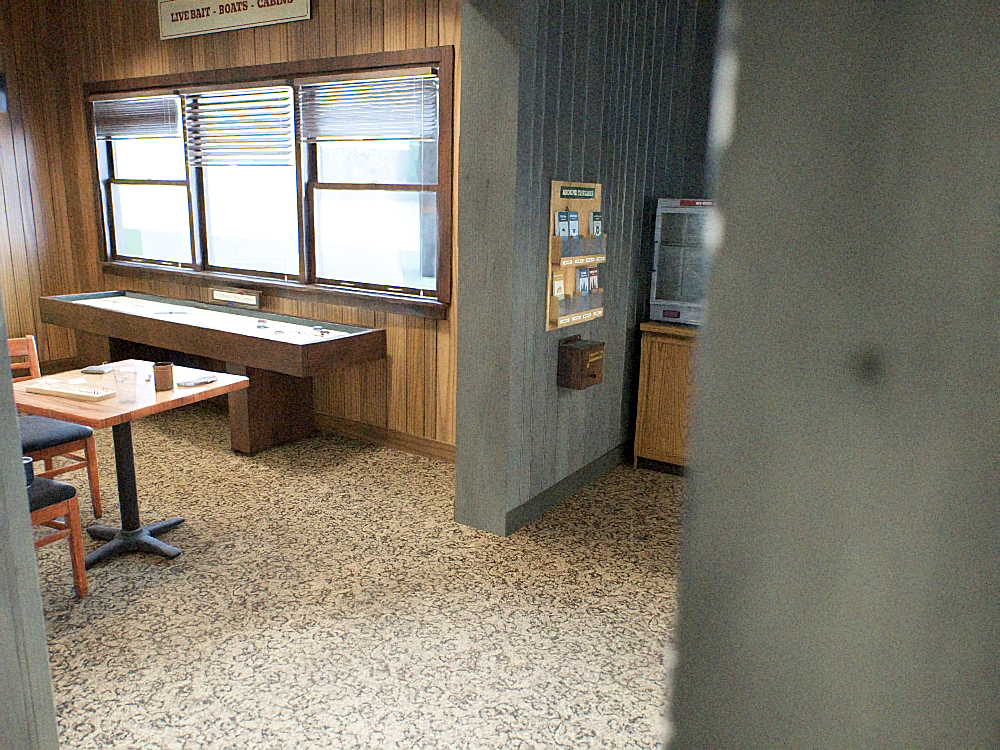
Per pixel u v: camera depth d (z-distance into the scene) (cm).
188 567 323.1
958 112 36.2
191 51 519.3
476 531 365.9
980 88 35.5
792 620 45.2
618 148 400.2
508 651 269.7
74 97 605.4
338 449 477.6
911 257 38.4
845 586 43.1
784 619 45.5
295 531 360.3
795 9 39.2
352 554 338.9
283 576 317.8
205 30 504.5
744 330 43.6
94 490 363.3
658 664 264.6
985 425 37.9
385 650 268.2
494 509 360.8
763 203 41.8
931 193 37.4
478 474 362.3
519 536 361.8
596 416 428.0
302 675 253.0
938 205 37.3
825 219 40.2
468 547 348.9
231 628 279.0
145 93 547.4
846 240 39.9
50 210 628.5
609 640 278.2
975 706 40.5
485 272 338.9
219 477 425.3
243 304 522.4
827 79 39.0
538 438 373.9
